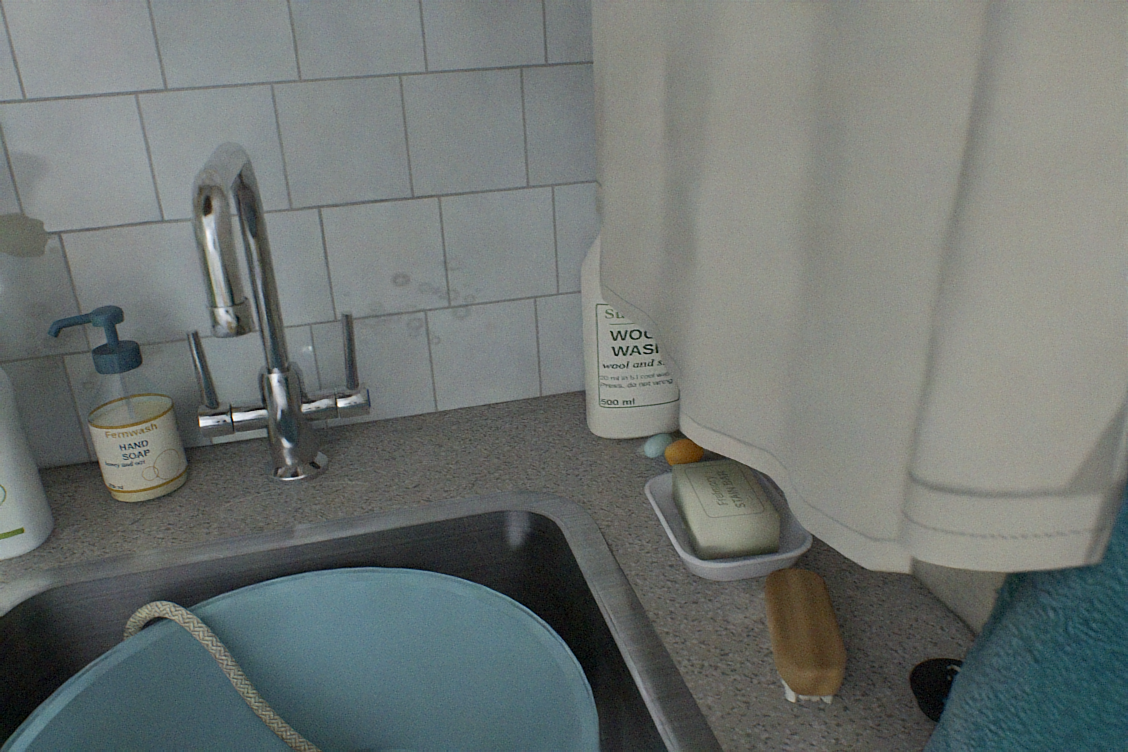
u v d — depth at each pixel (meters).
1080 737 0.222
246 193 0.628
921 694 0.452
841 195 0.276
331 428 0.810
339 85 0.707
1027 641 0.239
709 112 0.368
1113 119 0.178
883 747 0.437
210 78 0.682
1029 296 0.195
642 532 0.627
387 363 0.801
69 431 0.750
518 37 0.729
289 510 0.677
